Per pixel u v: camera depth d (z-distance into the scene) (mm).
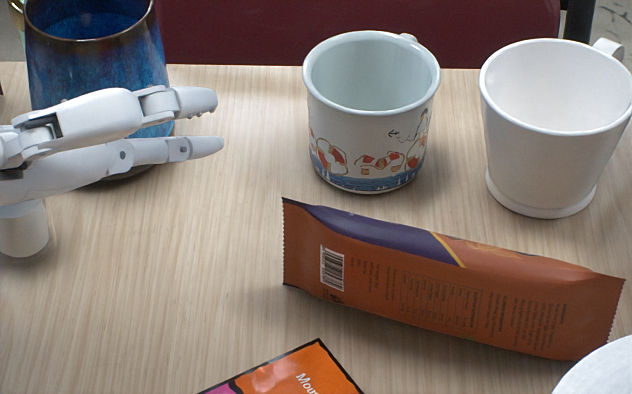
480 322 701
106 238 788
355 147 783
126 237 789
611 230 797
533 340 698
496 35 984
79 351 720
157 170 836
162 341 726
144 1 790
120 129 495
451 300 696
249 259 775
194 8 988
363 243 691
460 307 697
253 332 731
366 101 855
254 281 762
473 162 845
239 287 758
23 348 721
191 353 719
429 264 683
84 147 506
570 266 672
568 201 795
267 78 911
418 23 982
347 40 818
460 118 879
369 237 691
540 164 762
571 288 667
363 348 723
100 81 760
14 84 903
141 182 827
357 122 767
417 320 718
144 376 707
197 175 832
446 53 997
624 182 831
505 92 816
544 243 788
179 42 1007
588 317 687
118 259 774
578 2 975
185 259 775
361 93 850
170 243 785
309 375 707
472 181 830
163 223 798
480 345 726
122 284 759
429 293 698
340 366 712
